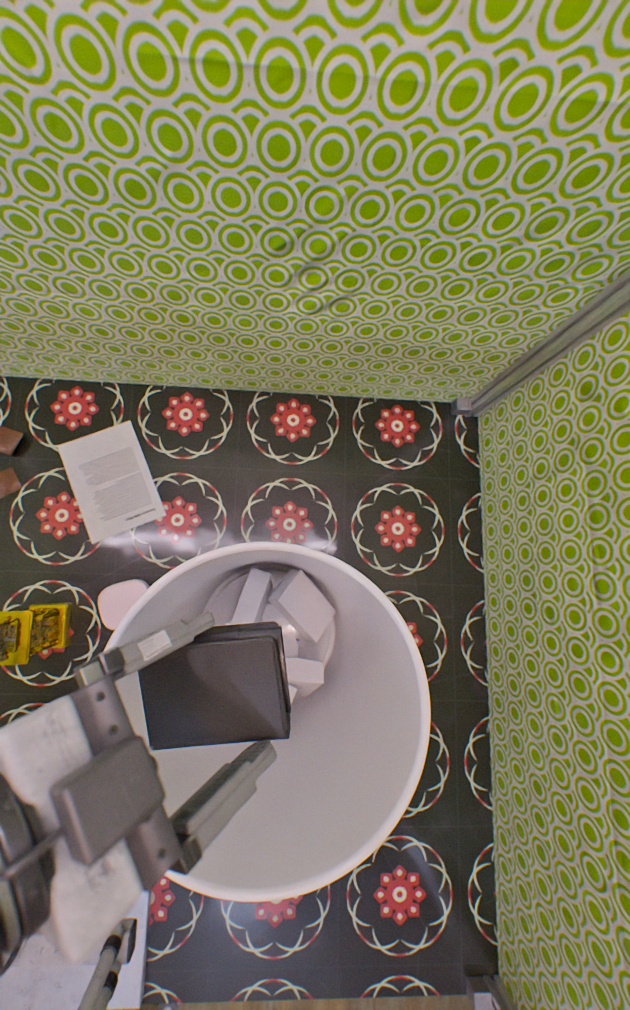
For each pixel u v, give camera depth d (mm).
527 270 419
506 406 667
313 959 610
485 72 253
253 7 227
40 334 574
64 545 677
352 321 518
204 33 239
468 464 745
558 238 378
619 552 438
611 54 242
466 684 685
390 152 304
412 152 304
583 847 470
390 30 235
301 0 224
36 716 161
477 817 654
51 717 164
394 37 238
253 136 296
